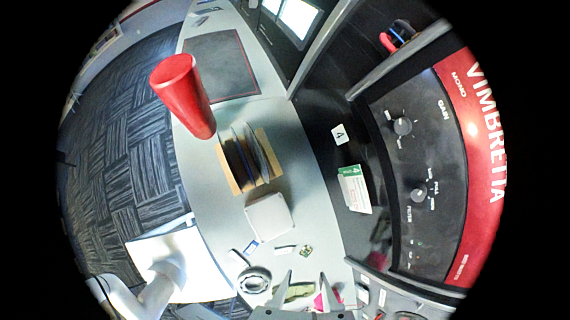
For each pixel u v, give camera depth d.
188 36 0.276
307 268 0.293
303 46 0.190
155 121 0.946
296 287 0.274
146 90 0.906
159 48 0.947
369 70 0.119
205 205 0.253
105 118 0.631
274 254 0.278
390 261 0.165
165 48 0.986
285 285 0.132
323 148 0.293
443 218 0.051
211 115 0.183
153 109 0.941
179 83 0.082
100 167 0.598
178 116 0.129
